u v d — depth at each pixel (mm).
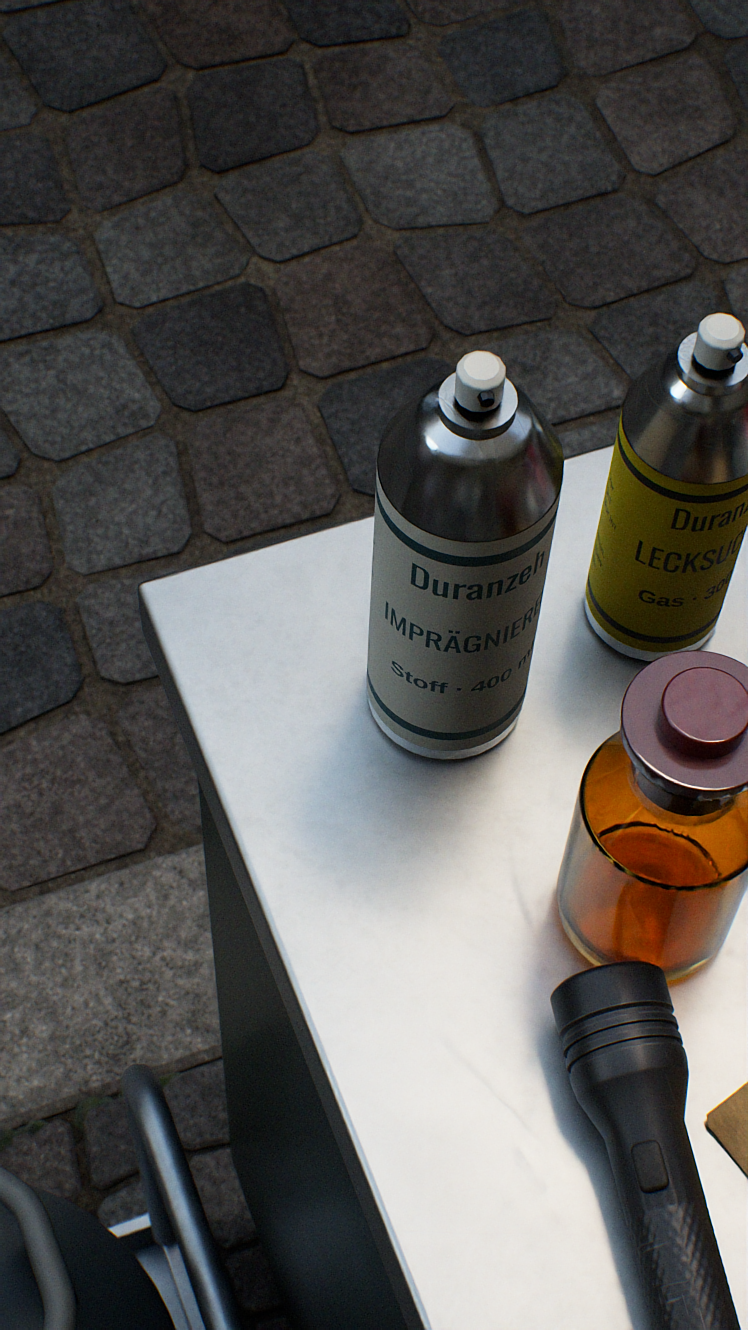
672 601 850
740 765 697
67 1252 1211
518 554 744
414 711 835
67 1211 1262
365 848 844
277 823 849
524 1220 767
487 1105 789
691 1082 796
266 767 862
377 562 780
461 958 820
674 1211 736
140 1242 1637
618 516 826
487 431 708
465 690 815
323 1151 1033
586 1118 788
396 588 773
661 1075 756
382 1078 793
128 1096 1290
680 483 784
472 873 840
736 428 770
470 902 833
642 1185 739
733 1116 780
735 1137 779
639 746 699
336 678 885
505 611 773
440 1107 788
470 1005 810
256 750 866
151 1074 1300
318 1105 999
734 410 766
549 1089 793
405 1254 759
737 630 904
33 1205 1062
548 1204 770
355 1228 1002
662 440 777
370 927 826
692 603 854
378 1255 952
